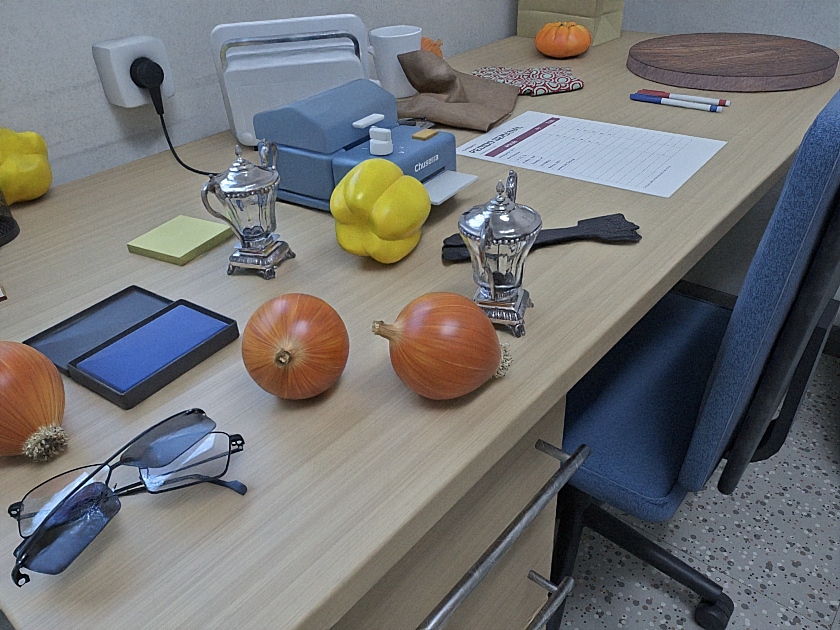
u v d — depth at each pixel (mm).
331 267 641
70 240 722
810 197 517
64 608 348
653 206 718
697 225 675
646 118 967
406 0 1271
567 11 1380
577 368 510
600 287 585
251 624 335
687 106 991
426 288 599
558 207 728
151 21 921
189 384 500
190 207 781
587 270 611
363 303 583
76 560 372
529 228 486
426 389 439
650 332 1010
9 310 605
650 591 1161
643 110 999
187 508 400
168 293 616
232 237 708
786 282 567
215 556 370
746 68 1072
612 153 853
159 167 901
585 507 1164
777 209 553
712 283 1814
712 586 1072
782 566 1189
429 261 641
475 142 915
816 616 1107
